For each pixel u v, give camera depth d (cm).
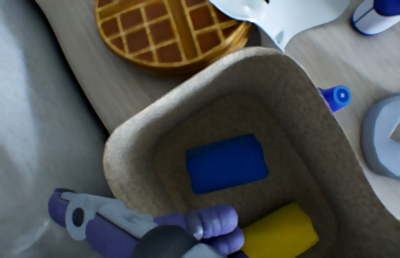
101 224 7.2
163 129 20.7
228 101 22.9
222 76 16.5
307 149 18.9
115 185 14.4
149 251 5.9
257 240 18.4
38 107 16.8
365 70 22.5
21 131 13.2
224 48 20.6
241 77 18.0
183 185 23.0
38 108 16.8
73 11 26.2
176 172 23.1
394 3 19.5
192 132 23.2
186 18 20.8
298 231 17.6
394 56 22.3
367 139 20.7
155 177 21.7
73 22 26.1
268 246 17.8
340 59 22.8
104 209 7.7
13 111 13.4
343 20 23.0
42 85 19.3
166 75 23.1
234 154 18.5
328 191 19.3
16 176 10.9
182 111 18.8
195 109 20.8
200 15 20.8
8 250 8.8
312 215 21.6
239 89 21.2
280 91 17.2
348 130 22.4
